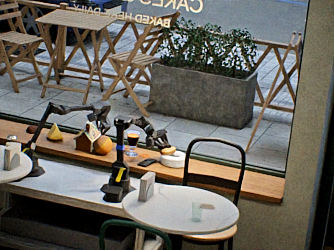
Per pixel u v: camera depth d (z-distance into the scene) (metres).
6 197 6.179
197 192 5.200
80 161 6.051
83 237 5.673
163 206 4.967
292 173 5.613
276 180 5.919
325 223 5.945
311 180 5.586
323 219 5.943
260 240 5.784
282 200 5.675
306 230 5.672
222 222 4.844
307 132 5.523
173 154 6.040
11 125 6.414
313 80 5.436
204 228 4.750
